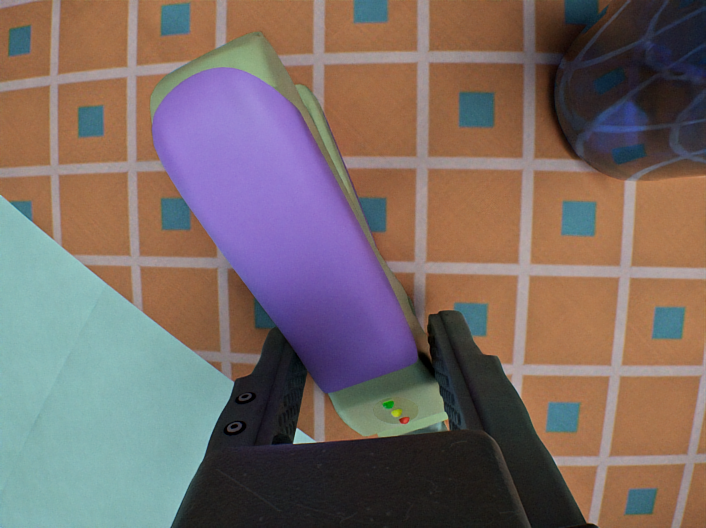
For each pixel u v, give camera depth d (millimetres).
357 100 187
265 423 111
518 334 192
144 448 219
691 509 192
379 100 186
